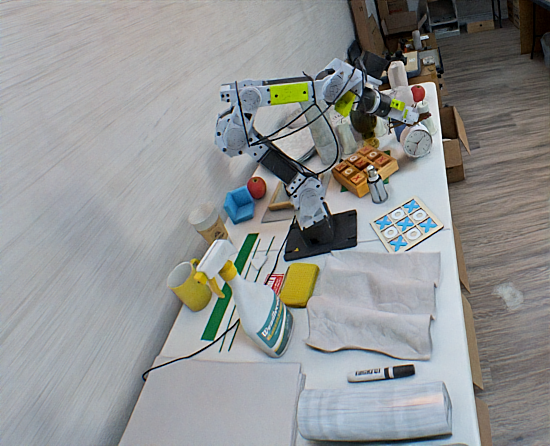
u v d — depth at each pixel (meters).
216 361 0.486
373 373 0.474
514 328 1.201
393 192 0.931
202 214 0.758
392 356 0.518
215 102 0.977
